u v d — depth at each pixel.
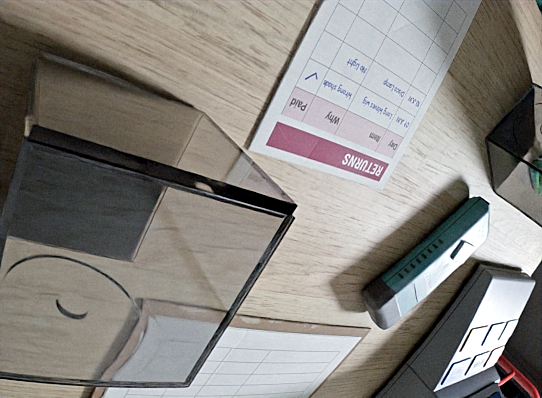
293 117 0.198
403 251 0.318
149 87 0.157
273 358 0.300
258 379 0.308
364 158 0.237
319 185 0.232
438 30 0.213
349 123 0.217
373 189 0.258
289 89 0.188
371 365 0.418
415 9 0.197
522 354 1.934
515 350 2.008
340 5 0.176
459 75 0.244
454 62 0.236
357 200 0.256
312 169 0.223
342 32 0.185
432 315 0.430
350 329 0.337
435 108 0.249
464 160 0.297
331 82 0.197
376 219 0.277
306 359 0.327
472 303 0.406
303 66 0.185
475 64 0.247
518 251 0.489
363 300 0.309
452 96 0.251
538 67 0.292
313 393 0.377
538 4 0.269
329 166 0.227
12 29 0.116
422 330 0.439
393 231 0.295
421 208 0.299
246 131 0.191
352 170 0.237
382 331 0.381
